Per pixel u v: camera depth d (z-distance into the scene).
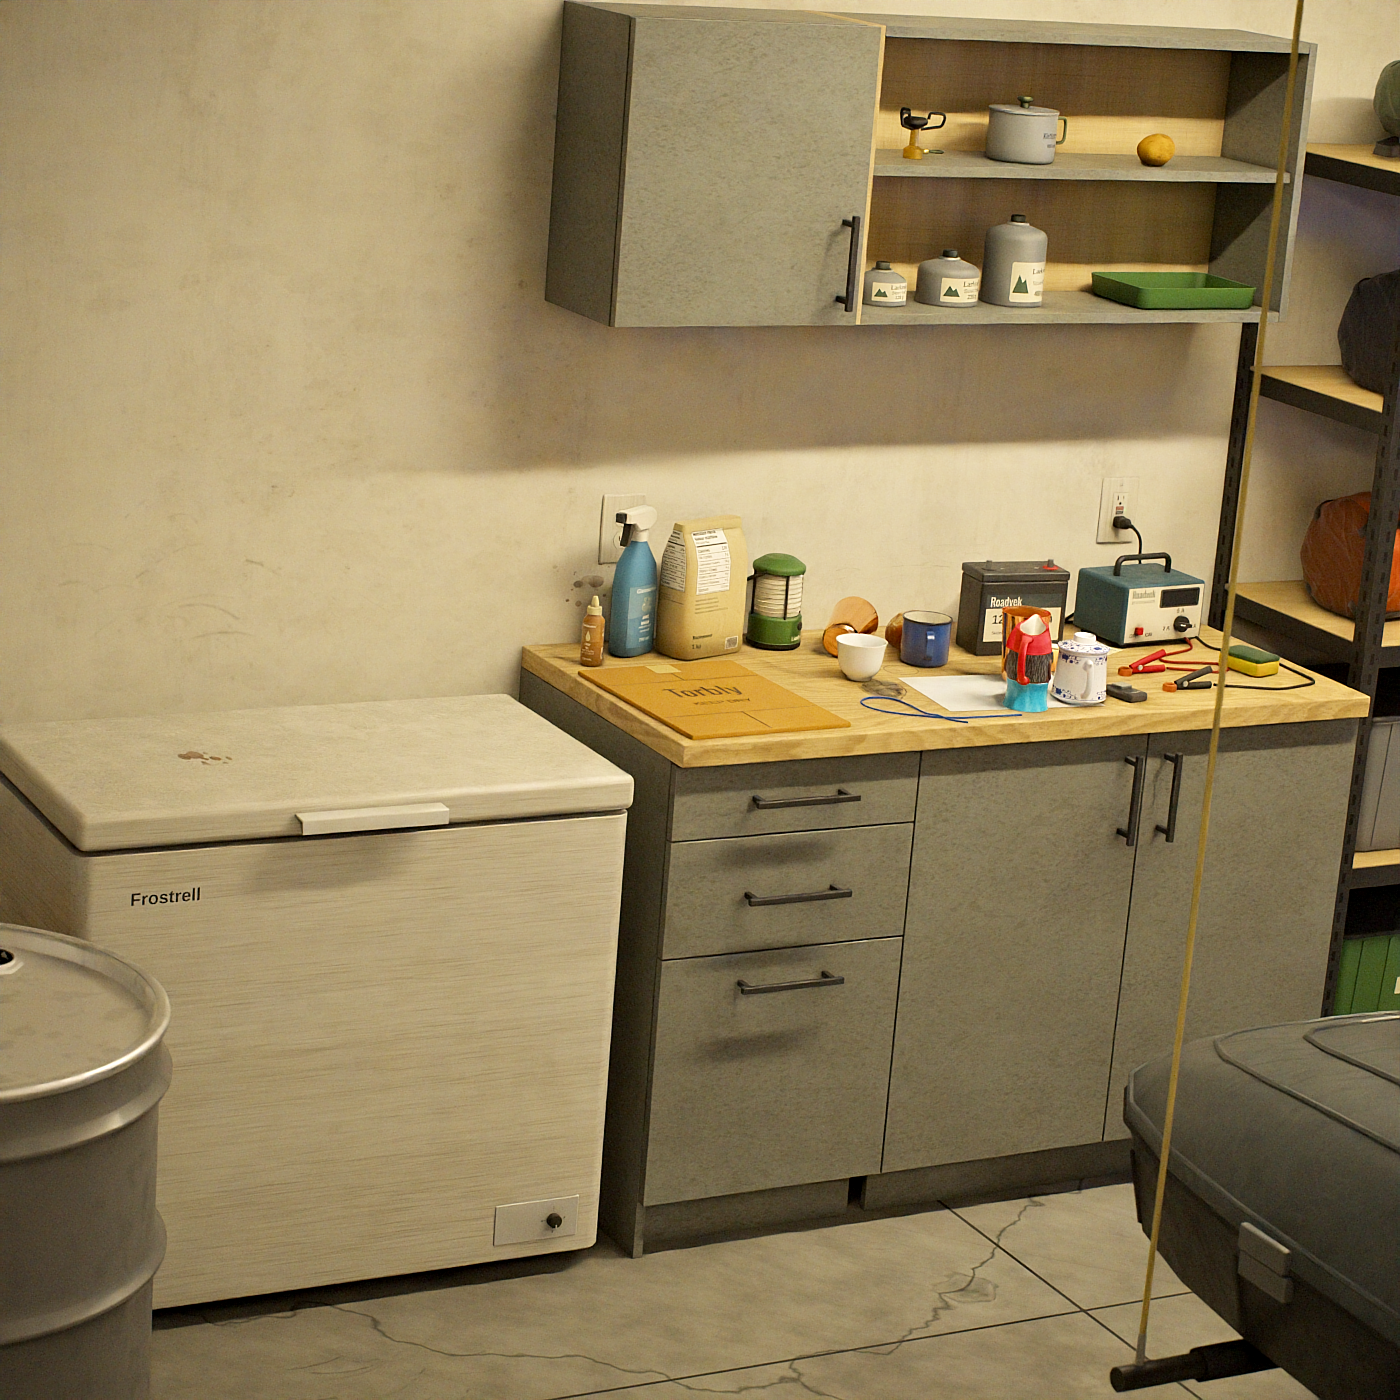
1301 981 6.290
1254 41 6.117
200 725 5.590
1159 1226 4.398
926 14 6.083
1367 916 6.670
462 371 5.850
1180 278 6.421
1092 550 6.560
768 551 6.226
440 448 5.869
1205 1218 4.230
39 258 5.455
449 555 5.931
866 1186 6.039
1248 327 6.562
